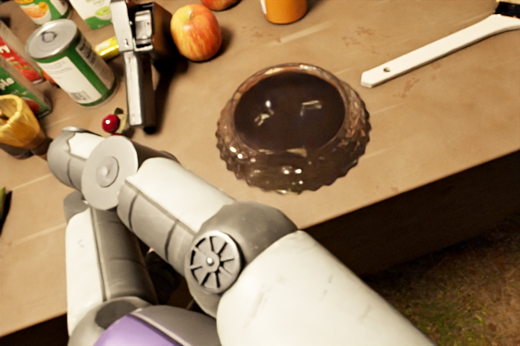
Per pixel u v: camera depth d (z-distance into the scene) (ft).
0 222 1.461
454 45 1.419
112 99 1.701
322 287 0.266
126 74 1.434
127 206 0.373
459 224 2.398
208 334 0.285
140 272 0.393
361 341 0.231
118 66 1.818
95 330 0.304
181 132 1.512
